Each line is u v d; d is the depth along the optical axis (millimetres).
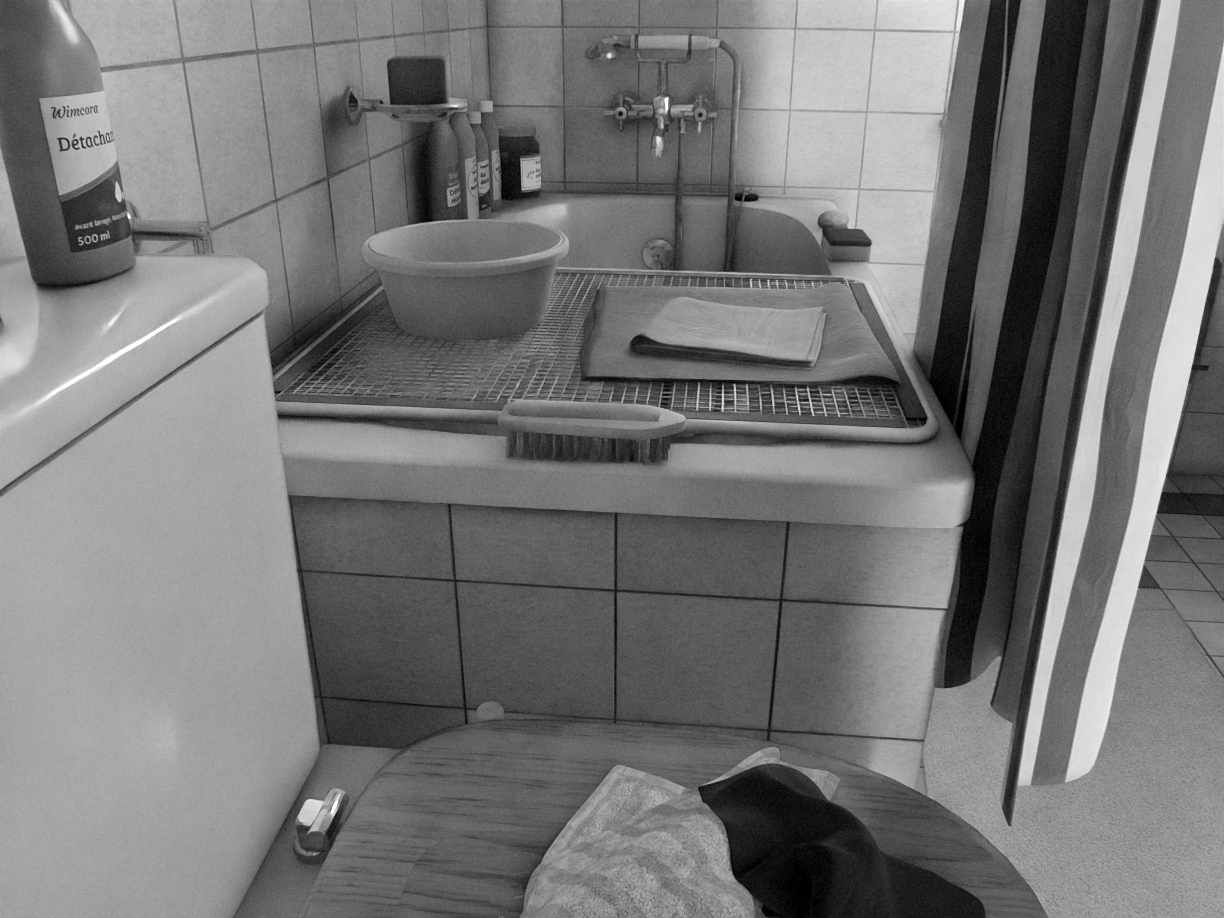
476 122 1704
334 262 1207
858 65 1871
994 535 924
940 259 1065
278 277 1052
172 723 529
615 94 1942
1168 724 1391
